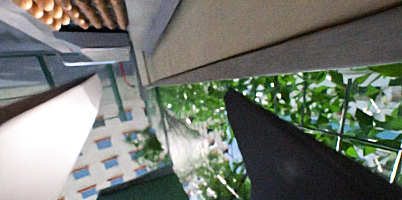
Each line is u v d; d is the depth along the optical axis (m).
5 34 2.192
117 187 1.737
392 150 0.346
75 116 0.051
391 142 0.359
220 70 0.349
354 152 0.470
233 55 0.311
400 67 0.410
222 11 0.310
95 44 0.689
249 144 0.070
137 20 0.648
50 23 0.460
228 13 0.296
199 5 0.385
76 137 0.053
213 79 0.387
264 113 0.063
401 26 0.114
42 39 0.707
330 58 0.158
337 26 0.148
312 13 0.172
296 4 0.184
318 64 0.169
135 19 0.636
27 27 0.576
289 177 0.052
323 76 0.788
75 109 0.050
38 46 2.846
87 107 0.057
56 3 0.405
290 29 0.198
